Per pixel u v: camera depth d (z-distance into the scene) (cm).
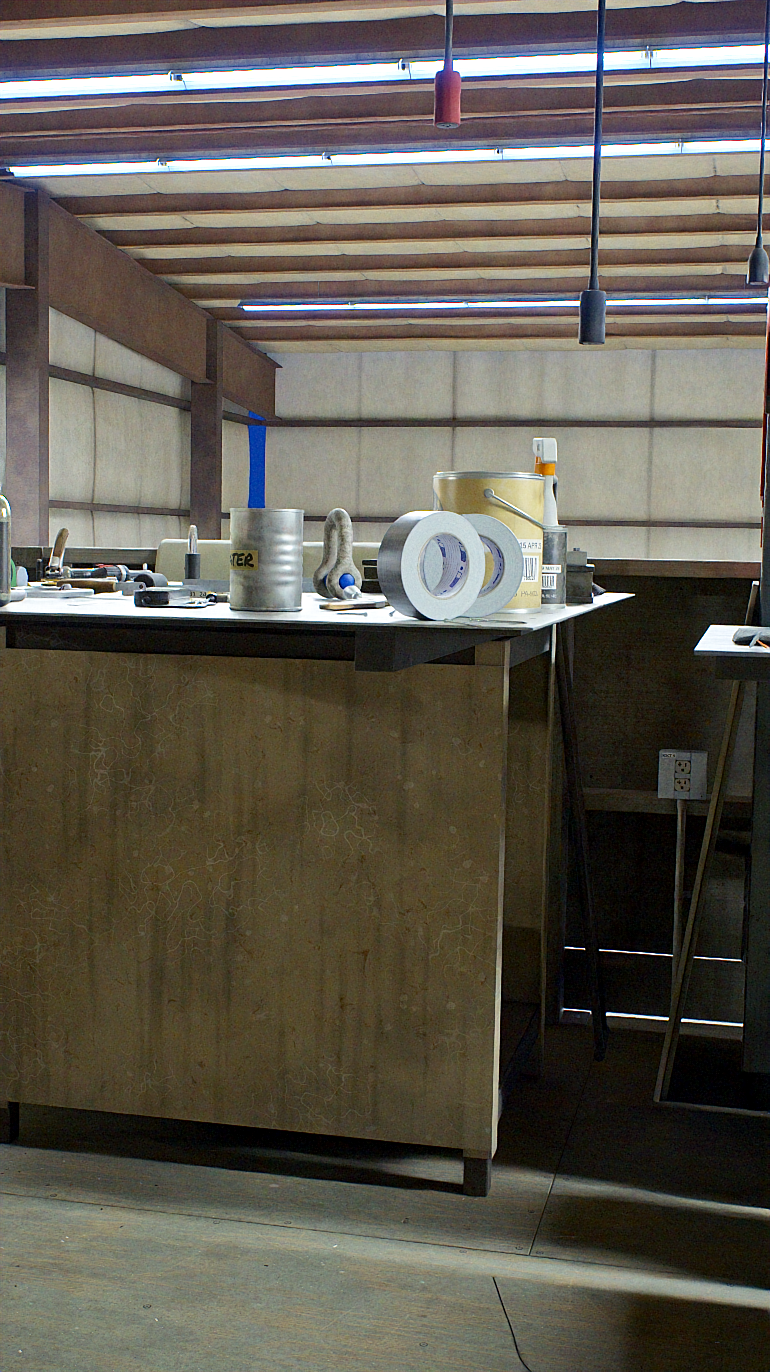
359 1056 270.6
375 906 267.7
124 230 1498.6
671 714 366.3
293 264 1564.3
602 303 318.3
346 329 1853.7
